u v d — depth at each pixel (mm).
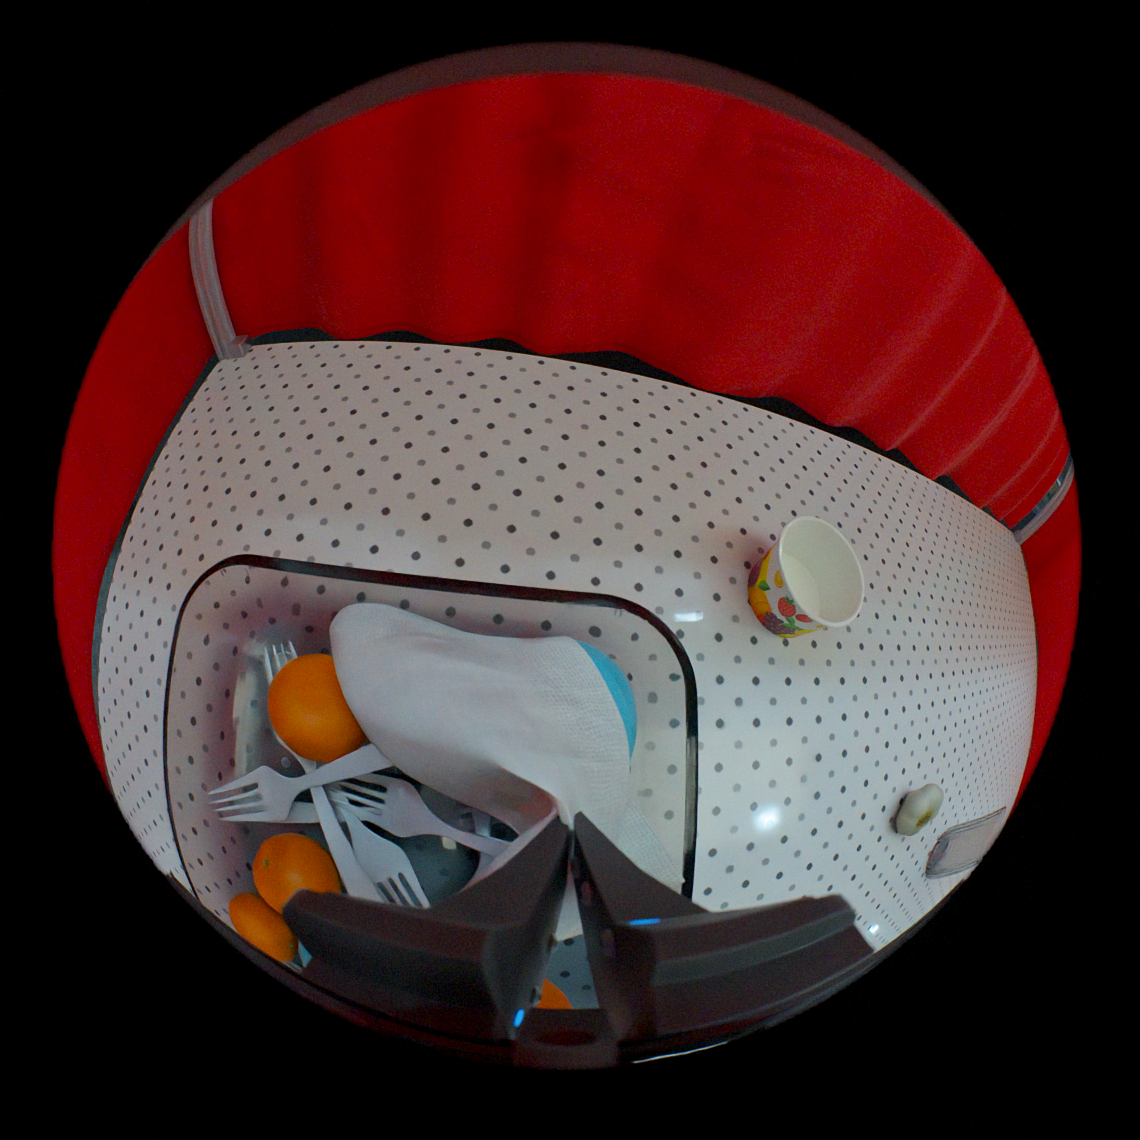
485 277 277
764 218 198
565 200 209
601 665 171
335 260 239
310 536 234
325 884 118
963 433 312
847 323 274
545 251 250
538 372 325
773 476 321
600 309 305
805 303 256
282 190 168
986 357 219
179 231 110
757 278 243
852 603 231
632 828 148
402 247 249
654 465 301
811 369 334
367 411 282
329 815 143
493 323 323
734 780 213
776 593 234
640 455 303
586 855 75
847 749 230
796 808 208
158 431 232
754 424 345
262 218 187
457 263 256
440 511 257
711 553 277
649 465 300
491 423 293
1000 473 340
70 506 107
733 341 300
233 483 238
